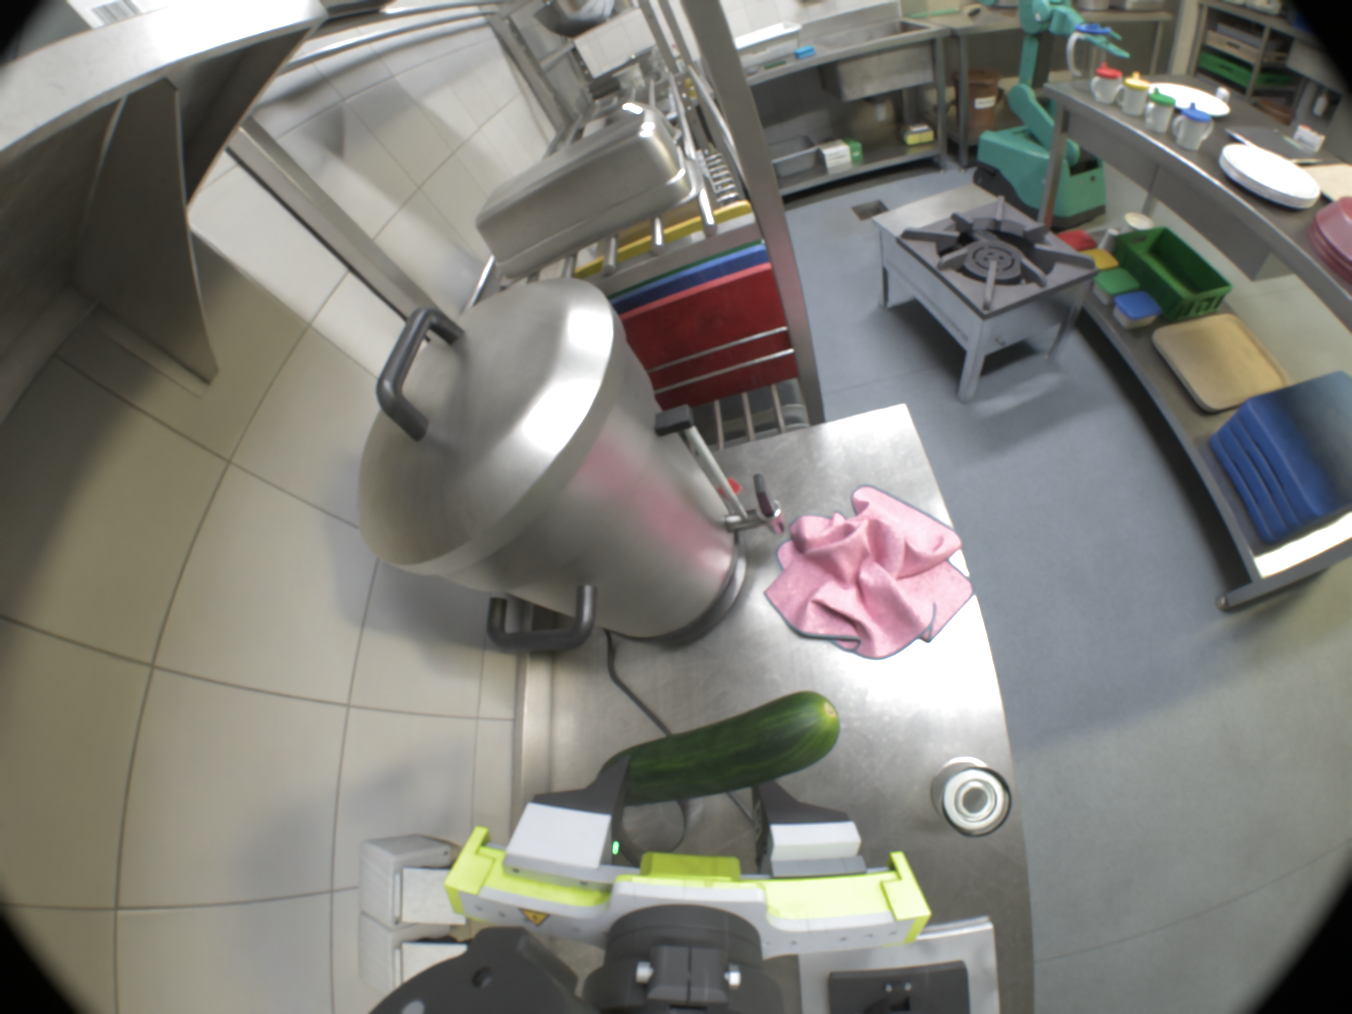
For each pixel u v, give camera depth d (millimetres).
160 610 200
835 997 258
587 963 371
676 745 204
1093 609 924
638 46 1899
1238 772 508
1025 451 1218
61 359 146
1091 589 949
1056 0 678
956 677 394
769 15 1723
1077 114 787
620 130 430
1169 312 919
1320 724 399
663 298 706
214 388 267
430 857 297
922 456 526
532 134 969
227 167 266
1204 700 648
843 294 1879
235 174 275
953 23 1321
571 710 559
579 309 257
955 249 1302
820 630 470
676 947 84
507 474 213
